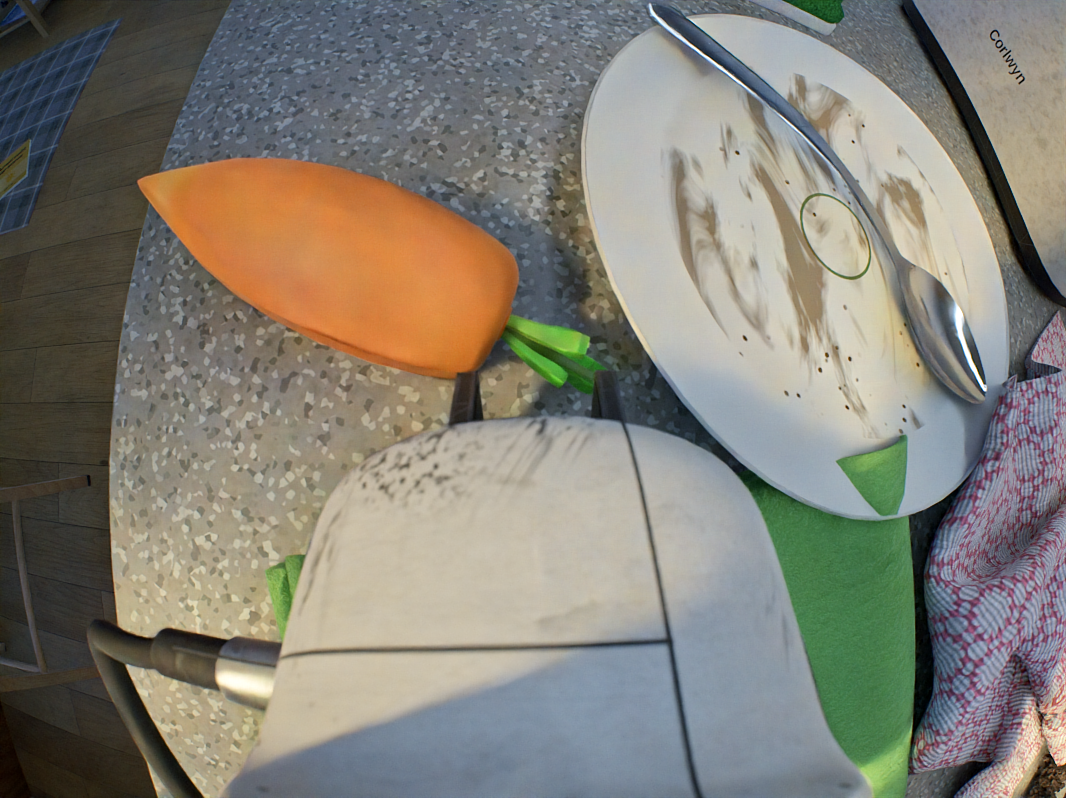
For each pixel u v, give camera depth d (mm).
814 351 138
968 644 108
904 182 157
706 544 52
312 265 89
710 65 143
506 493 54
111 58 1058
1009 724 124
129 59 1066
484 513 52
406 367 108
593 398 97
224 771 102
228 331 123
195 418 118
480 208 138
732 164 146
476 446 61
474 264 97
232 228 87
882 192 156
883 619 116
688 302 125
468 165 140
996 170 173
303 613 52
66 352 921
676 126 138
